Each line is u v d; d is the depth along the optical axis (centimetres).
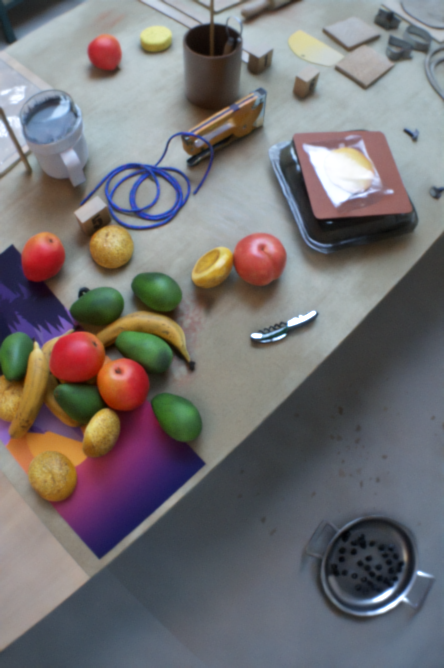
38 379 66.8
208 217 82.6
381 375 155.0
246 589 134.9
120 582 134.7
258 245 73.2
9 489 68.8
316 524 141.0
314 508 142.5
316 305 78.3
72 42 96.4
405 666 126.0
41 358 68.5
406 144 88.9
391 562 135.2
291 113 90.1
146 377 68.2
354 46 96.5
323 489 144.2
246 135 88.1
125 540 67.1
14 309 77.1
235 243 81.2
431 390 153.7
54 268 74.5
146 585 134.7
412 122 90.8
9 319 76.5
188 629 130.7
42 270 73.5
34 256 72.5
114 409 72.7
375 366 155.9
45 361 68.9
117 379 65.4
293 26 98.8
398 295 163.4
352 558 137.5
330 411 151.4
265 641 129.8
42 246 72.7
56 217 82.3
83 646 127.8
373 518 136.9
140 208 81.8
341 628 130.9
